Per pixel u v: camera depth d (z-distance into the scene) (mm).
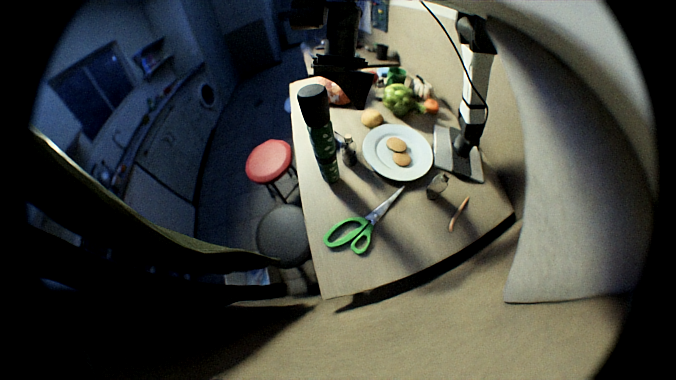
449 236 349
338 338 160
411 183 427
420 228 368
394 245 355
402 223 378
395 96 484
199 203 1285
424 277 399
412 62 701
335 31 202
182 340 74
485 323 67
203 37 1156
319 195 429
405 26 583
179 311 72
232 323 229
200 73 1372
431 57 549
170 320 121
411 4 434
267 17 1757
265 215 724
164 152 855
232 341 132
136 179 520
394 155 457
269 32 2048
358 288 316
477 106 278
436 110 527
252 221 1177
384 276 324
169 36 670
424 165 432
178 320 142
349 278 328
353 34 206
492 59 164
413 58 675
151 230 78
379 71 705
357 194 423
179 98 1012
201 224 1176
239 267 362
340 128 539
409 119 546
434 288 254
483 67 193
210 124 1656
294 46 3346
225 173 1429
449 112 566
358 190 428
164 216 773
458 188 407
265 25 1889
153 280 85
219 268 305
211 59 1511
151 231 78
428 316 146
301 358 108
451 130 488
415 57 656
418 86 561
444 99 600
